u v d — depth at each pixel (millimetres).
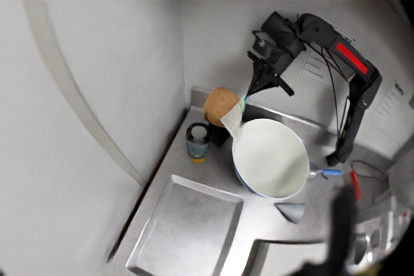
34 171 102
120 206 328
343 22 169
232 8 305
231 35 367
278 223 308
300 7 219
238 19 323
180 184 407
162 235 306
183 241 297
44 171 118
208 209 357
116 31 185
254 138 468
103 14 146
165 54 360
